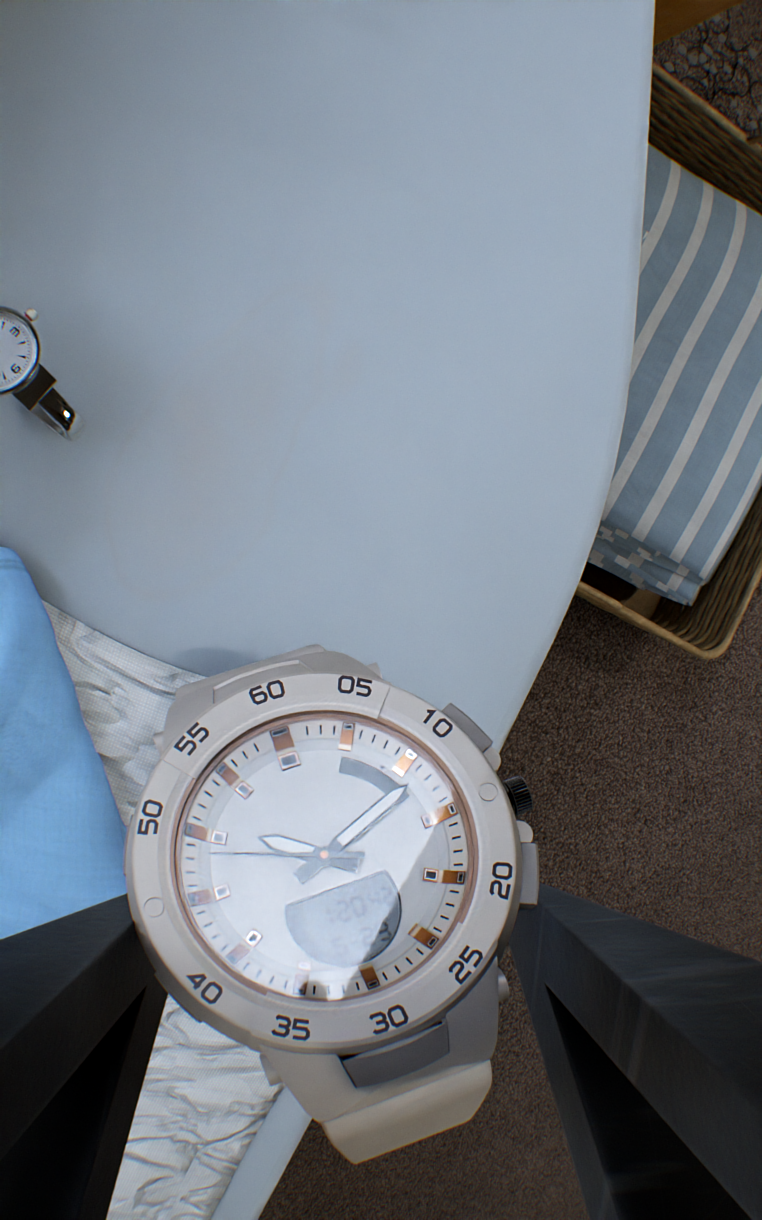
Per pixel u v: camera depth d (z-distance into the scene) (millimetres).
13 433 334
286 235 353
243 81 338
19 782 325
